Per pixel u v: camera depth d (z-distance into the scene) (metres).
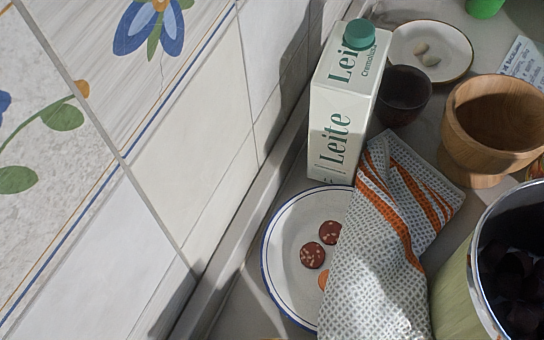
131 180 0.303
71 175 0.244
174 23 0.282
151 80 0.280
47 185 0.230
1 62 0.182
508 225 0.502
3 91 0.188
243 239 0.531
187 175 0.378
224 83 0.381
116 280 0.331
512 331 0.460
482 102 0.593
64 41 0.207
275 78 0.500
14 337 0.250
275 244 0.565
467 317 0.406
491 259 0.509
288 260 0.561
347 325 0.490
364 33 0.465
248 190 0.557
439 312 0.476
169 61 0.291
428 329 0.497
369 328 0.492
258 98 0.472
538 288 0.478
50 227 0.244
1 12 0.175
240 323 0.533
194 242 0.448
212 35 0.332
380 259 0.507
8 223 0.216
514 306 0.468
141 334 0.409
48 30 0.197
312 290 0.543
